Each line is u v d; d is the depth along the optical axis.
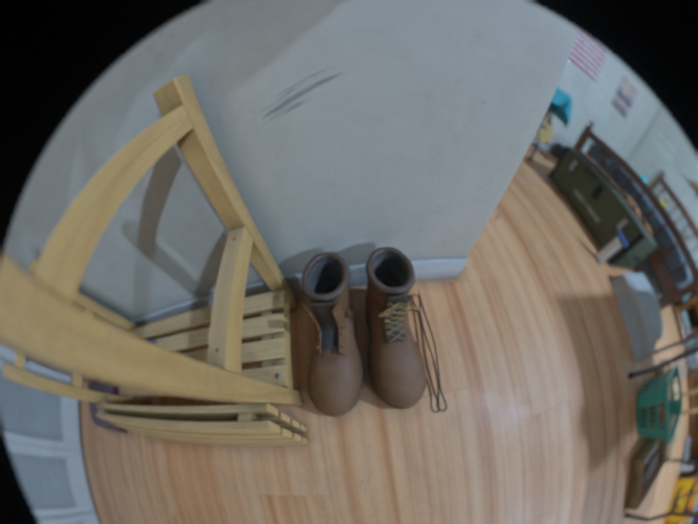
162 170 0.149
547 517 0.377
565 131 0.892
